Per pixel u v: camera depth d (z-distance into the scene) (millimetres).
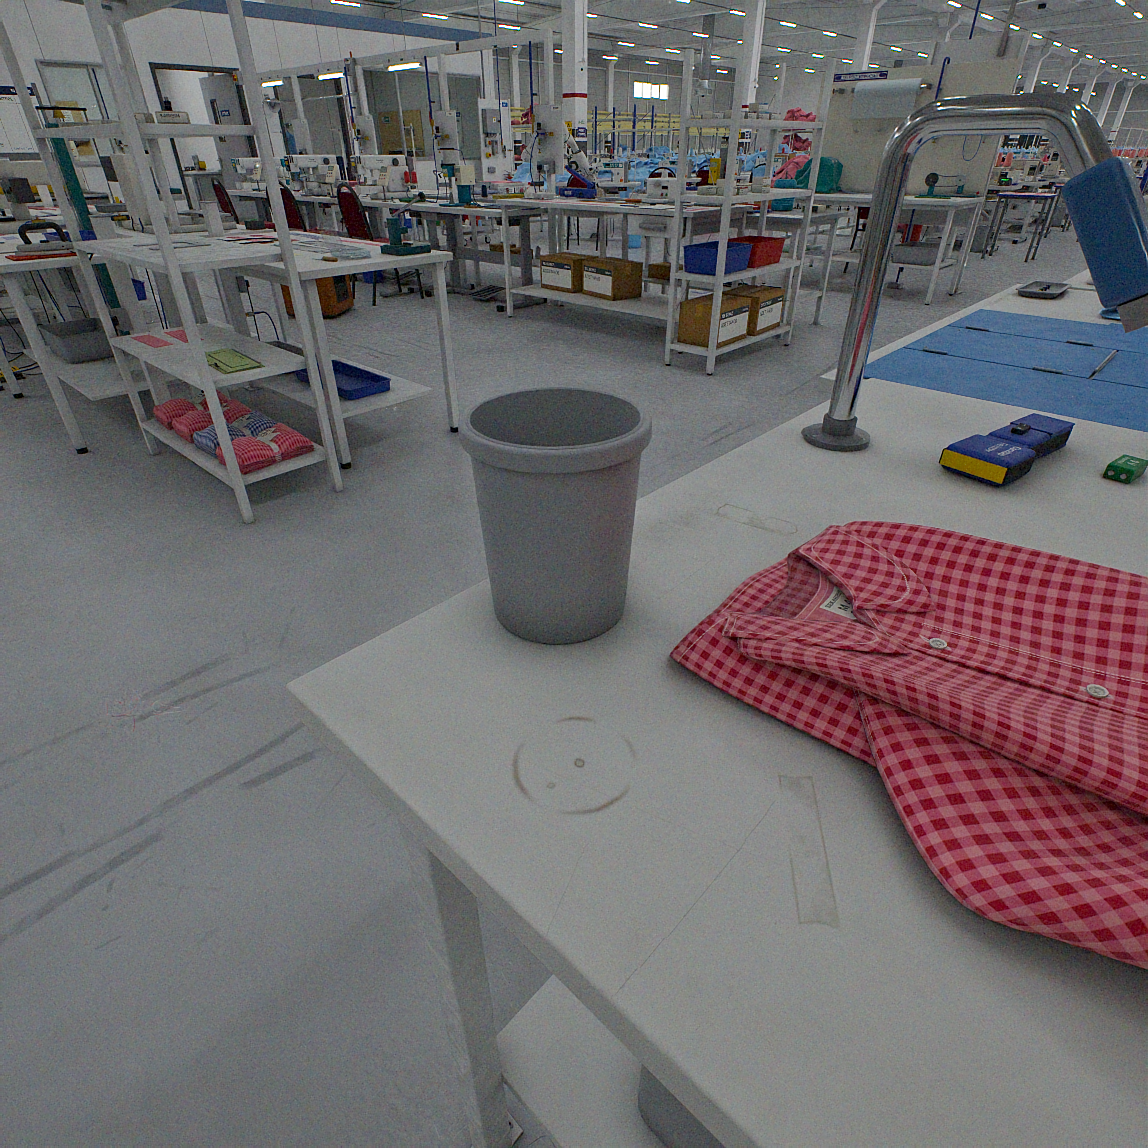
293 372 3305
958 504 695
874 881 339
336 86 10419
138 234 3529
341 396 2974
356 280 7024
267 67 9635
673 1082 280
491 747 416
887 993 294
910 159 676
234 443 2493
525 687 462
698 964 305
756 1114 257
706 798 382
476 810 376
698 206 4369
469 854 353
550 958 322
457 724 432
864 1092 263
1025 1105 259
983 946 311
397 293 6279
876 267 728
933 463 785
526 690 459
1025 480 744
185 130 1940
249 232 3645
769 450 821
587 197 5032
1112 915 283
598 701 450
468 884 362
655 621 525
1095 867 304
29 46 7842
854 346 775
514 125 17375
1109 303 597
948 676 422
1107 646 425
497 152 12443
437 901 566
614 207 4366
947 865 324
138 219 3598
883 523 553
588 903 330
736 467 778
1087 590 454
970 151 5719
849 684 404
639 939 314
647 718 436
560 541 447
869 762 395
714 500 705
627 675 472
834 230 4842
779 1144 250
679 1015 287
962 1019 285
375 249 2958
